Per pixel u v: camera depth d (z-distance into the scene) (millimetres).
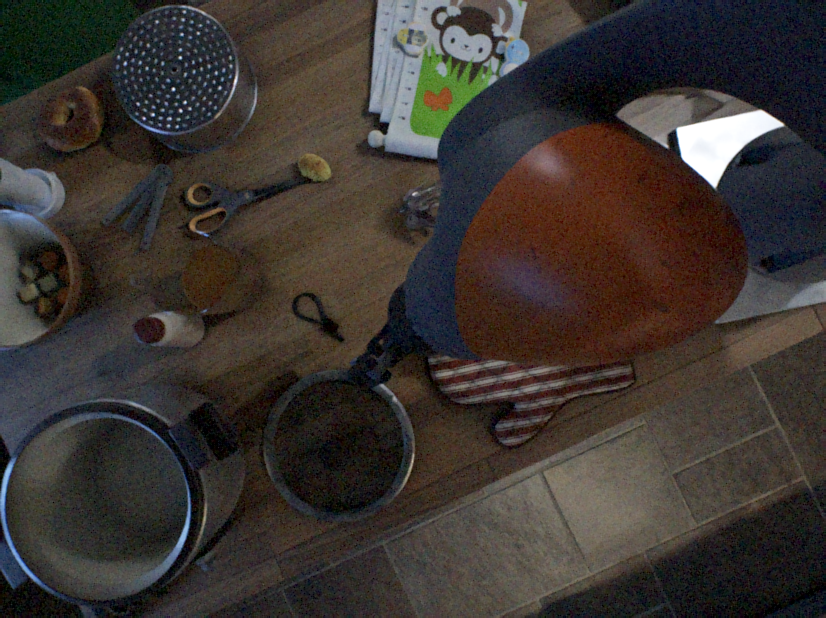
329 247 704
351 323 702
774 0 144
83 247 717
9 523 557
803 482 1561
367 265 702
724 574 1567
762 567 1563
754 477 1566
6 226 647
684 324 180
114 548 624
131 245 715
